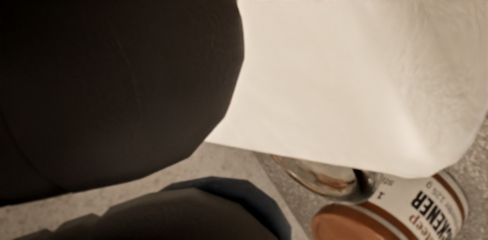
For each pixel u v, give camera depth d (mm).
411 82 202
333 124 217
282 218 82
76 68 60
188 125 64
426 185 650
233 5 67
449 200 654
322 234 677
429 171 216
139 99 61
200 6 64
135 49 60
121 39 60
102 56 60
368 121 208
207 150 818
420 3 200
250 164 849
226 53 65
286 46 208
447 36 207
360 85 202
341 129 216
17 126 61
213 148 822
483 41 218
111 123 61
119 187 761
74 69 60
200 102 64
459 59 210
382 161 215
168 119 63
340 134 218
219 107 66
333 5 193
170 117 63
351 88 204
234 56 66
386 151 211
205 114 65
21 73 60
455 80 208
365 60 199
